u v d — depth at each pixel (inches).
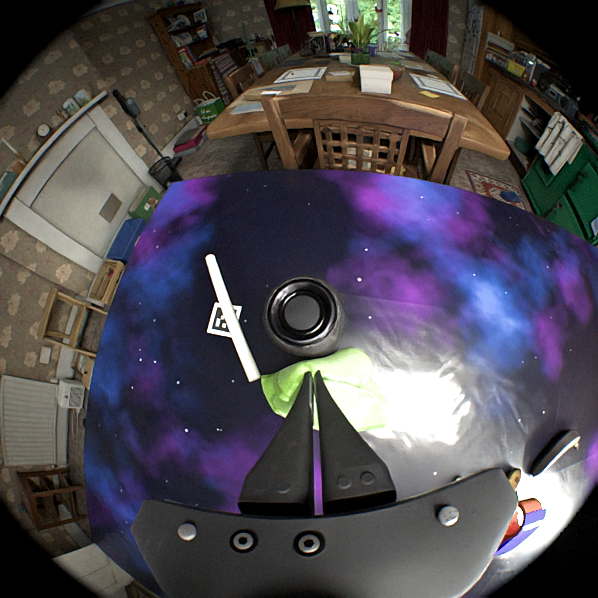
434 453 9.42
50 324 43.01
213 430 12.37
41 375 38.04
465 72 20.56
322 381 5.32
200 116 81.30
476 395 10.01
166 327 15.73
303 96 14.66
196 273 16.94
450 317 12.11
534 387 8.72
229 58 63.24
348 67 32.02
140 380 14.55
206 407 13.00
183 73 60.56
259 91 26.77
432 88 23.70
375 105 13.47
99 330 54.63
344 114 15.53
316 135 19.27
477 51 31.64
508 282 11.79
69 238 40.49
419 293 13.09
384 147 18.08
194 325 15.30
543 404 7.96
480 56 32.90
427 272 13.45
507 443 8.05
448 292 12.68
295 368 6.34
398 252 14.36
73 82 19.67
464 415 9.79
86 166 39.35
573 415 6.20
